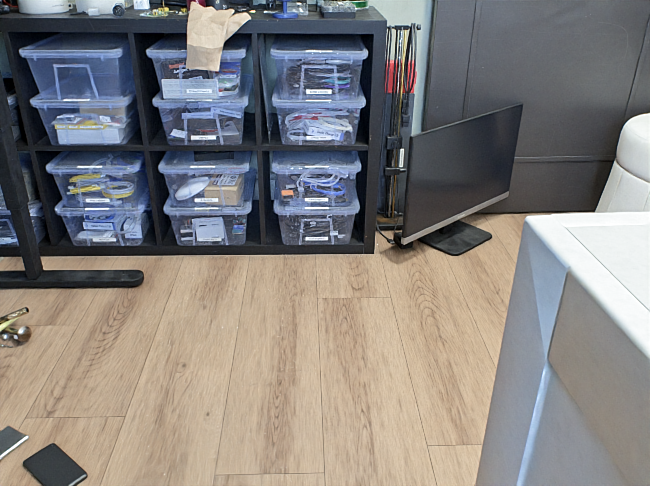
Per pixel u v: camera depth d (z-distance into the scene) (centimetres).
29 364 150.1
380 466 122.4
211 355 154.0
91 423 132.3
